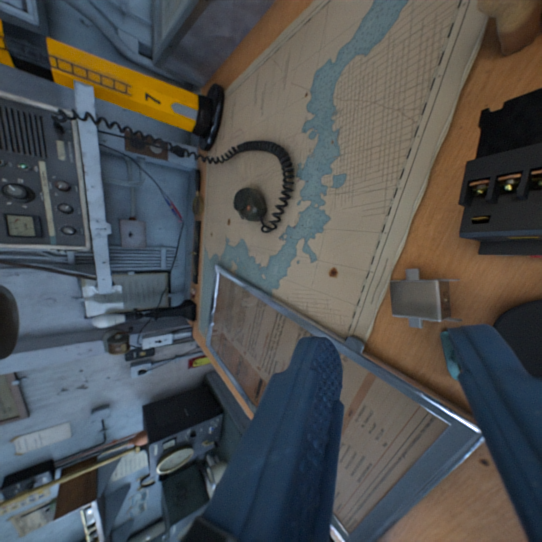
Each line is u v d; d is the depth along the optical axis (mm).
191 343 1176
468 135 202
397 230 253
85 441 1074
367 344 299
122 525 1496
